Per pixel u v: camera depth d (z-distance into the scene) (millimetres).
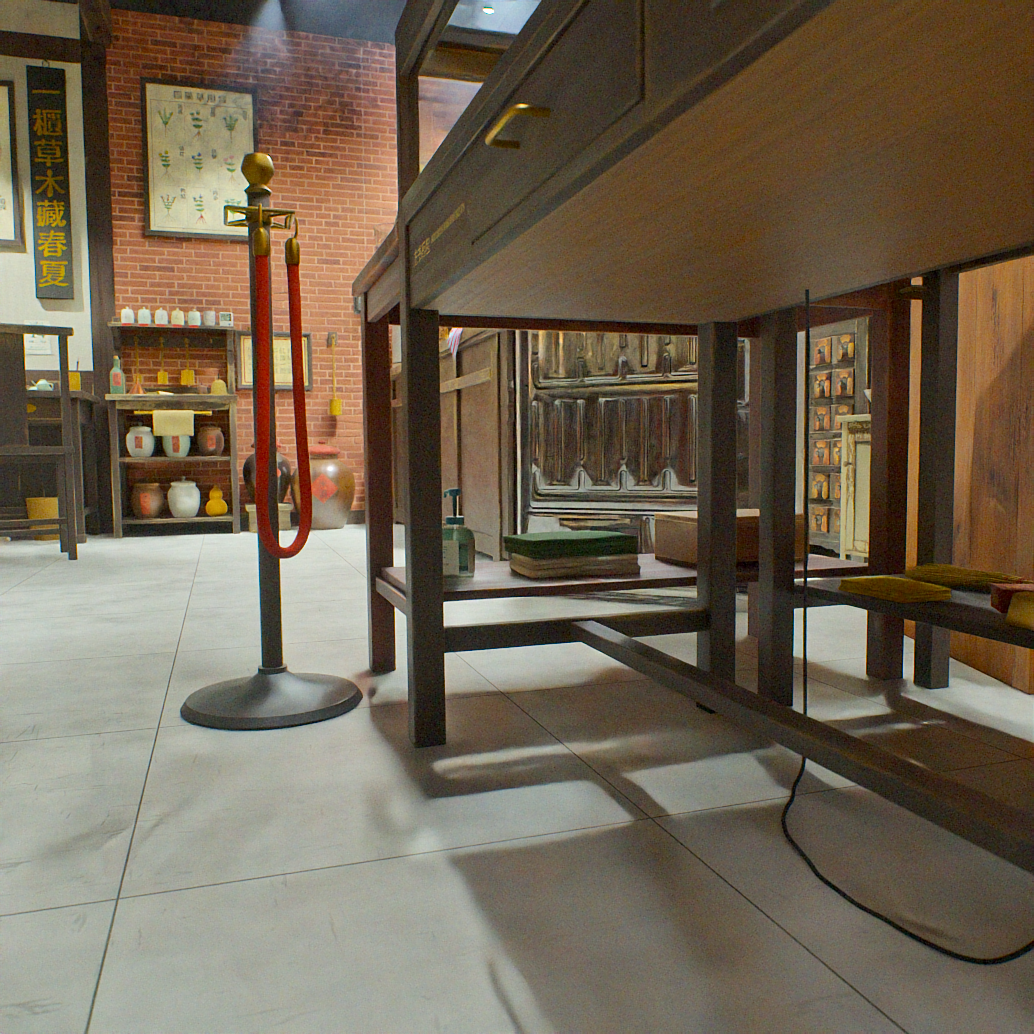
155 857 984
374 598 1806
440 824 1067
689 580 1618
